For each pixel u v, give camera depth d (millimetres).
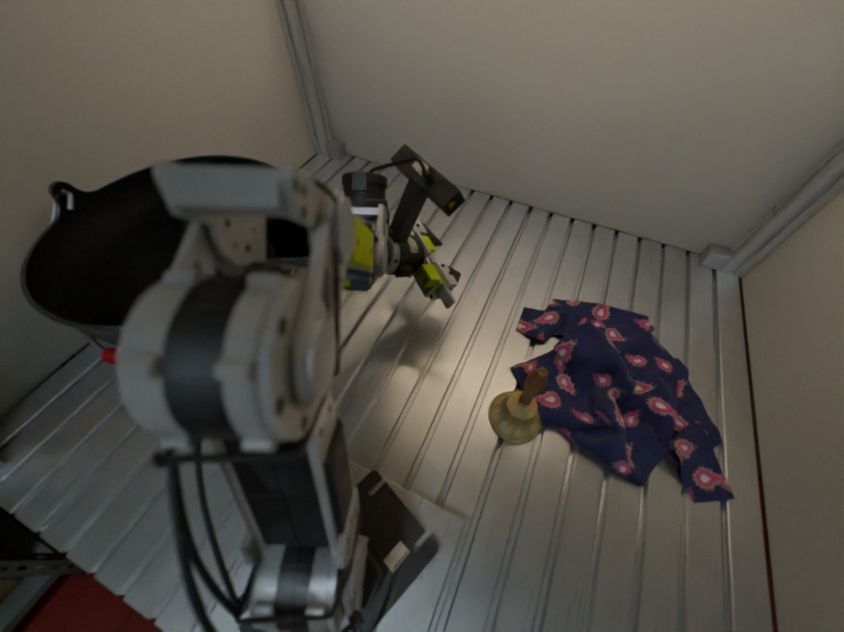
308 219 175
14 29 407
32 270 406
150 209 547
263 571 258
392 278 696
